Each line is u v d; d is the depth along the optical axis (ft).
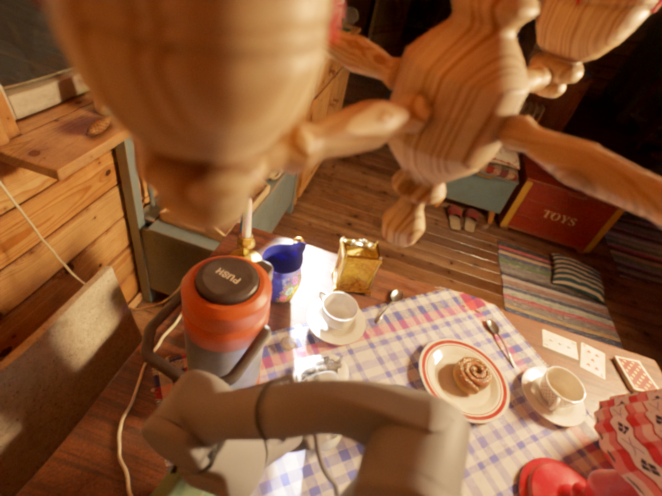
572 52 1.283
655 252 9.324
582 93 10.004
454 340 3.057
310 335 2.916
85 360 2.640
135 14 0.322
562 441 2.653
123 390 2.391
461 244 8.228
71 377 2.546
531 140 0.876
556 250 8.687
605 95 17.864
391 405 0.874
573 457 2.585
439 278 7.327
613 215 8.004
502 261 8.020
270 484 2.158
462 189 8.641
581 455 2.607
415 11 26.853
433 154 0.941
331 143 0.694
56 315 2.386
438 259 7.733
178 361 2.589
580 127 15.168
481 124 0.884
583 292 7.568
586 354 3.272
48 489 1.989
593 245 8.511
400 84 0.947
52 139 3.190
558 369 2.855
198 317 1.824
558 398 2.655
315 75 0.447
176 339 2.707
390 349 2.955
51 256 3.881
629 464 1.721
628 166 0.785
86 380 2.680
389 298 3.342
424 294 3.445
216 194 0.506
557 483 2.340
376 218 8.384
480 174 8.184
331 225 7.930
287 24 0.361
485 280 7.518
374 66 1.087
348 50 1.114
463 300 3.475
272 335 2.859
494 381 2.864
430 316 3.272
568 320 7.087
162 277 5.395
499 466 2.451
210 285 1.857
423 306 3.341
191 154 0.444
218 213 0.560
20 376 2.198
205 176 0.497
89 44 0.349
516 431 2.647
